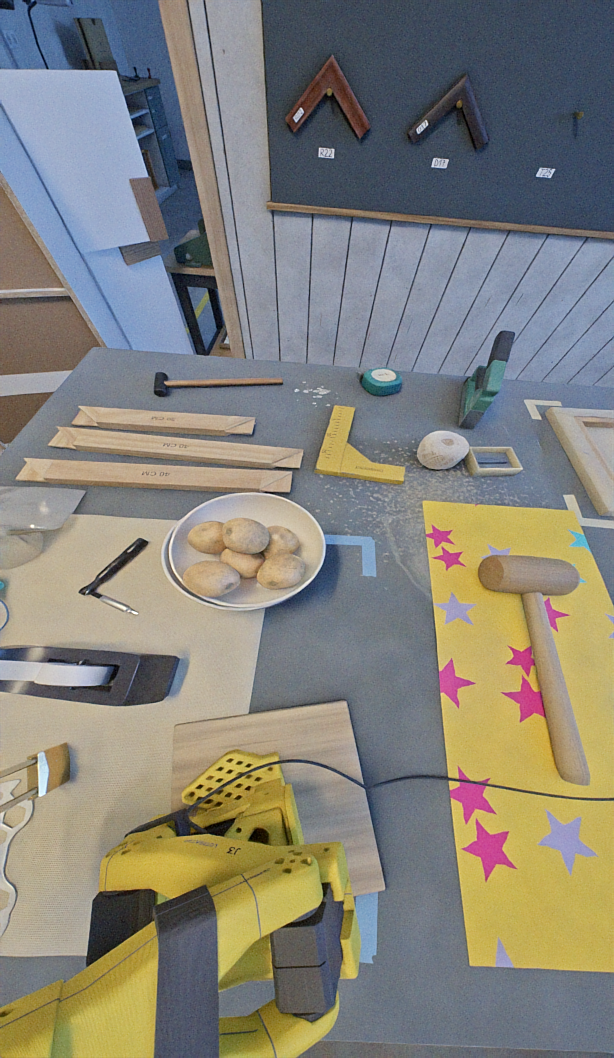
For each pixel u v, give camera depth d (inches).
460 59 29.21
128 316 49.53
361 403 25.42
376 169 36.05
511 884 11.44
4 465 20.30
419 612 16.61
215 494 19.95
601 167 34.91
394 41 28.55
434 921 10.89
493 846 11.95
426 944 10.61
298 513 14.91
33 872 10.95
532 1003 10.08
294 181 37.35
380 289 48.18
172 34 29.08
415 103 31.65
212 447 21.14
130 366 26.43
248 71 30.81
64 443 21.11
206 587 11.76
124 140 35.70
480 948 10.61
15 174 28.91
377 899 11.09
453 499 20.72
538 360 57.65
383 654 15.41
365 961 10.34
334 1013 5.39
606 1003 10.15
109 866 7.52
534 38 28.02
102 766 12.57
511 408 26.07
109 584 16.49
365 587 17.19
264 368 27.24
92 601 15.98
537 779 13.07
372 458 22.29
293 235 42.61
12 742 12.83
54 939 10.21
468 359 58.28
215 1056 4.66
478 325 52.39
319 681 14.64
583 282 45.76
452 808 12.47
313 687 14.50
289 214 40.61
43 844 11.34
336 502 20.10
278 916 5.71
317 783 12.37
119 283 45.87
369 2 26.93
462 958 10.49
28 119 30.96
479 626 16.31
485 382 21.61
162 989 4.78
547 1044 9.68
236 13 28.05
